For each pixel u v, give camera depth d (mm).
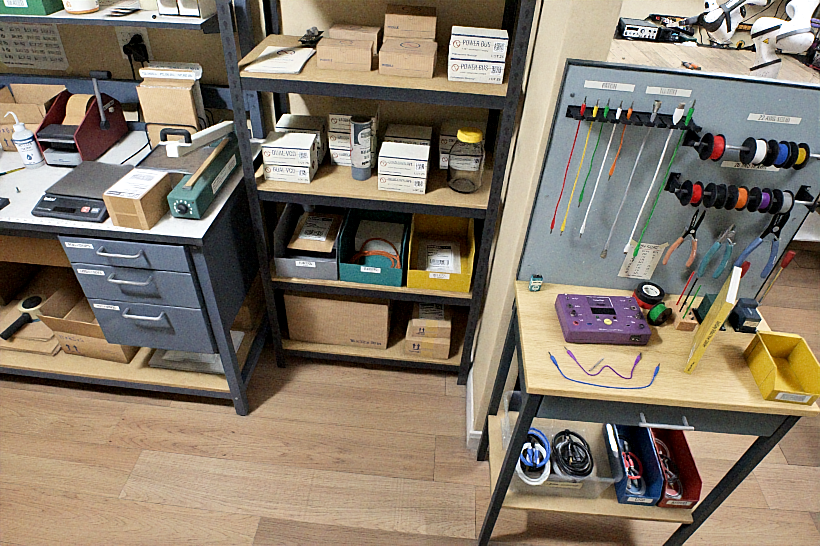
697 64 2960
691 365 1110
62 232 1420
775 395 1062
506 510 1739
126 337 1698
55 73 1844
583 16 969
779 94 988
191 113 1639
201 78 1819
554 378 1099
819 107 996
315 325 2052
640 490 1495
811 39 2066
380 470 1832
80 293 2014
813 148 1051
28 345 1954
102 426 1905
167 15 1432
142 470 1779
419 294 1846
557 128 1075
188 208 1423
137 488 1727
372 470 1831
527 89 1356
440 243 2030
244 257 1915
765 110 1011
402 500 1750
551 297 1303
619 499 1466
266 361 2193
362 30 1536
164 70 1607
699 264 1267
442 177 1715
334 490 1765
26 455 1791
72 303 1976
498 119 1776
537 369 1116
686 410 1111
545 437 1563
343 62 1419
